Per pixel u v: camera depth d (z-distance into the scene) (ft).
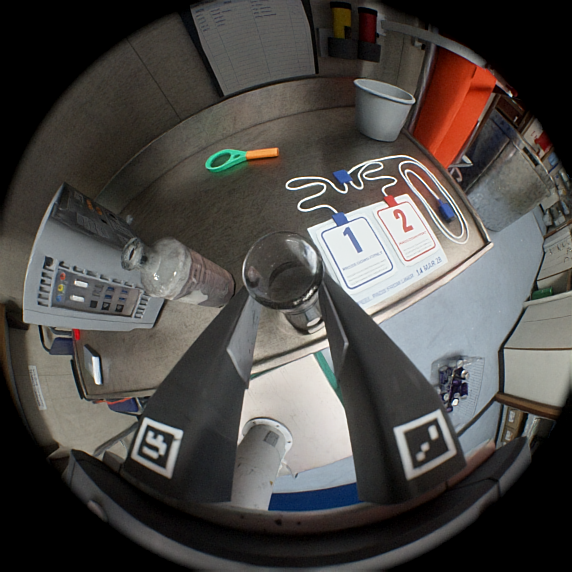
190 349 0.165
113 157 0.648
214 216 0.883
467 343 2.678
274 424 1.088
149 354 0.794
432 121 0.605
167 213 0.952
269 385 1.182
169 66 0.274
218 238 0.852
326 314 0.276
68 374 1.297
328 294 0.266
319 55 0.486
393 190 0.787
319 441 1.046
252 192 0.880
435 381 2.478
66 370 1.284
